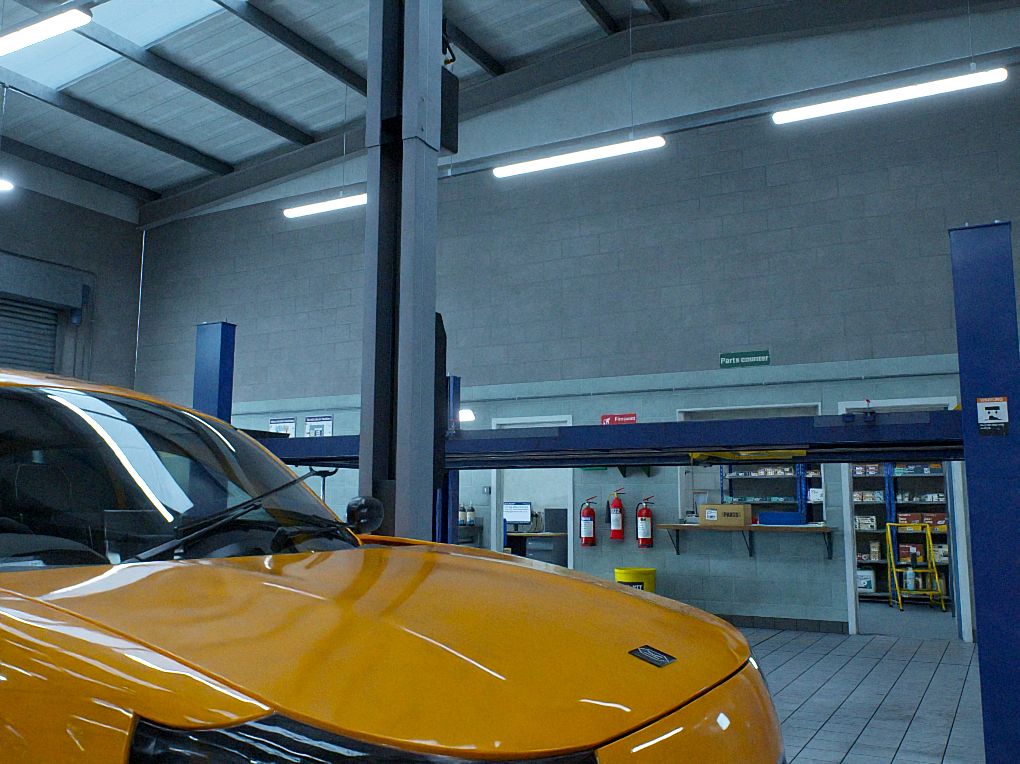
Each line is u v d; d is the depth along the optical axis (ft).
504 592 6.236
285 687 3.932
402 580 6.105
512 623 5.459
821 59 29.434
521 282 33.766
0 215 37.980
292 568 6.186
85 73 33.519
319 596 5.191
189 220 42.892
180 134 38.529
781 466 39.137
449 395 27.908
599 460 21.585
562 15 32.254
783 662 21.993
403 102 13.368
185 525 6.654
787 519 28.863
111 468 11.168
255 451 10.186
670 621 6.699
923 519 34.938
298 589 5.300
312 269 38.799
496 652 4.859
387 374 13.605
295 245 39.448
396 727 3.757
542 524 44.214
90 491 40.831
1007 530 11.971
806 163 29.241
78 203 41.258
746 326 29.502
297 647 4.393
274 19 31.084
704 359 30.034
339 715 3.763
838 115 28.947
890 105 28.217
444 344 13.616
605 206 32.496
